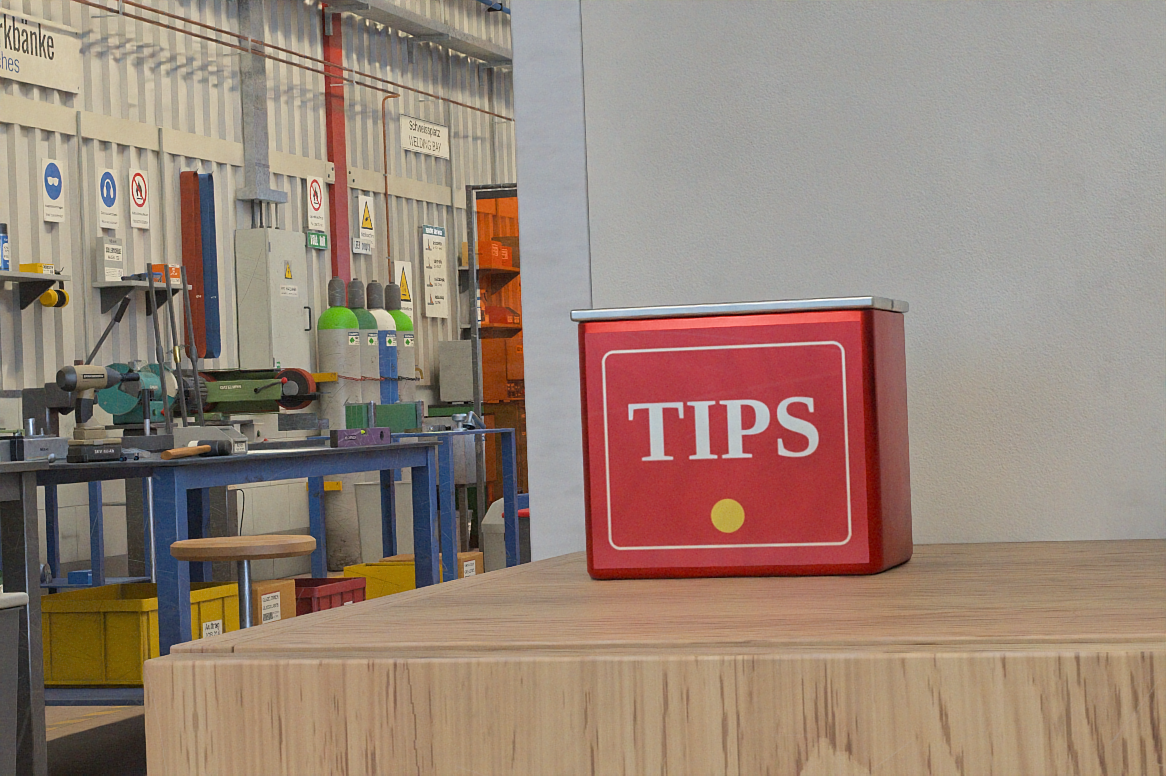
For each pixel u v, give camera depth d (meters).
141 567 11.919
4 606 4.268
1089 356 0.997
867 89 1.019
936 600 0.737
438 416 16.202
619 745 0.632
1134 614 0.669
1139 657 0.598
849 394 0.849
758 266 1.032
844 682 0.617
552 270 1.055
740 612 0.722
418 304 16.453
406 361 15.451
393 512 9.426
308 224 14.729
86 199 12.202
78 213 12.050
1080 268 0.998
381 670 0.648
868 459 0.848
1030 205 1.003
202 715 0.661
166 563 6.248
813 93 1.025
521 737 0.638
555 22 1.054
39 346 11.673
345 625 0.728
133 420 11.881
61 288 11.753
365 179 15.620
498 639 0.666
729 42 1.034
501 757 0.640
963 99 1.009
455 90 17.342
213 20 13.668
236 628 7.001
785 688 0.620
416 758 0.646
